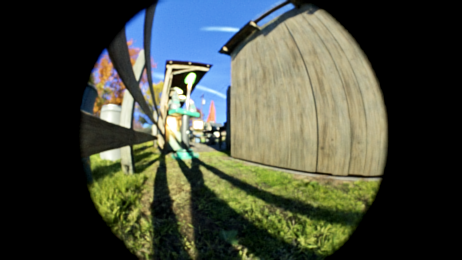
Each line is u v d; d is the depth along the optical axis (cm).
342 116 51.8
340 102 51.9
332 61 48.4
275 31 90.4
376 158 22.6
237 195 55.8
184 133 173.0
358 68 28.1
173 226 25.5
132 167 56.5
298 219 28.2
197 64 238.3
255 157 132.2
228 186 66.4
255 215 36.0
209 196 54.4
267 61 110.6
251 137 138.6
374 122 25.5
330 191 38.8
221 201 49.3
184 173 88.3
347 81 42.0
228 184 70.5
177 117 232.3
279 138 104.5
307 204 35.9
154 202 37.4
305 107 80.3
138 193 39.3
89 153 9.5
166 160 132.1
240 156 156.3
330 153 60.9
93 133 12.3
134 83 46.8
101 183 25.3
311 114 75.9
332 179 51.8
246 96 145.6
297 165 86.7
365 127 33.8
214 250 18.0
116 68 19.2
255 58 126.9
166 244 15.9
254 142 134.1
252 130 137.1
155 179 63.3
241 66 153.1
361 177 34.0
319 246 11.0
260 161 125.2
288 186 60.3
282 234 22.8
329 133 62.3
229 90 290.6
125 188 33.4
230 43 156.8
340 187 37.8
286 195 48.4
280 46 91.1
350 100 43.5
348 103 45.6
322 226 18.4
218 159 165.6
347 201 22.6
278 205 41.7
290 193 49.7
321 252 8.3
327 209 26.2
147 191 45.3
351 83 39.2
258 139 128.7
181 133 172.8
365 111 32.5
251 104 138.0
